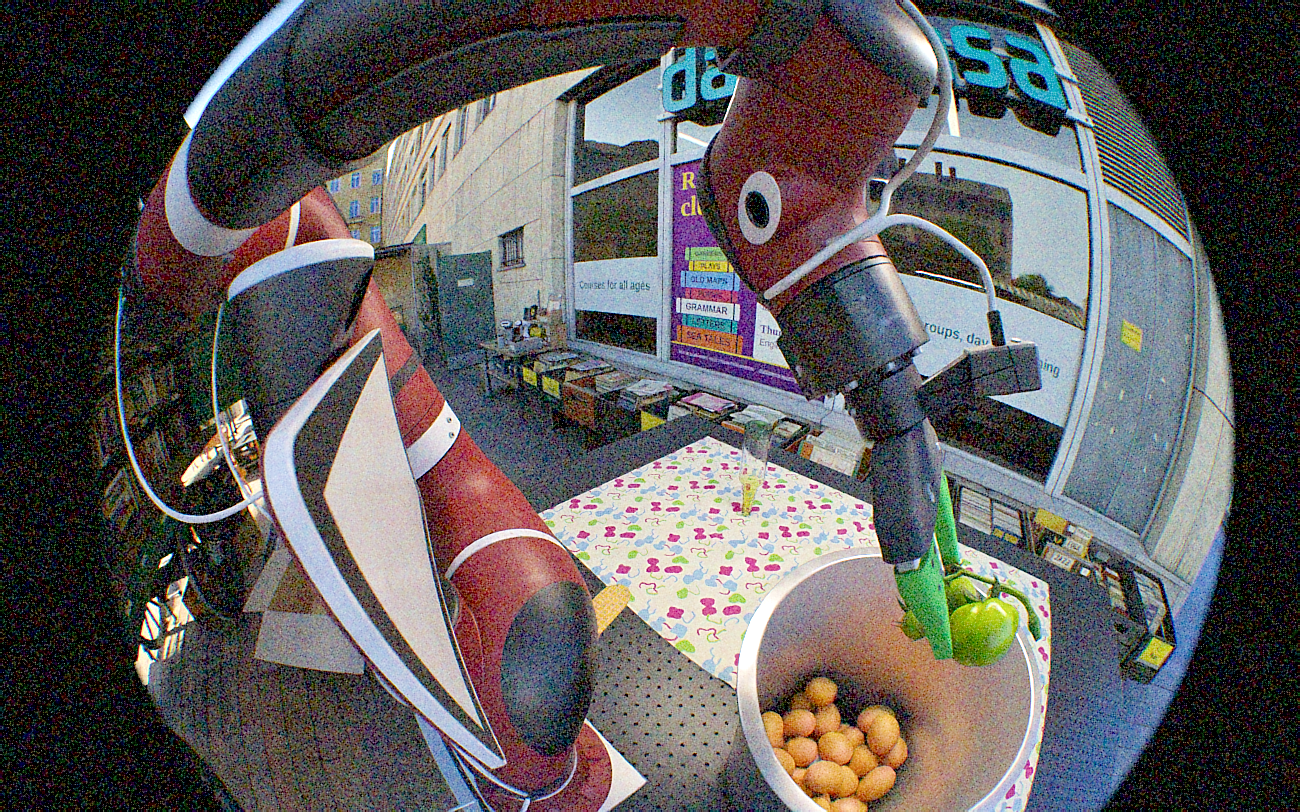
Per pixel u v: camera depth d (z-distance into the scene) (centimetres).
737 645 58.3
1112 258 59.9
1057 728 19.1
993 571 64.2
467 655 18.7
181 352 62.6
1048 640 38.9
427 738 35.4
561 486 105.9
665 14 5.1
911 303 15.4
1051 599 48.6
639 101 280.7
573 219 416.2
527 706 19.6
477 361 623.0
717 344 311.8
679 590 71.1
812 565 32.7
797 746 32.9
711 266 289.3
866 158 11.4
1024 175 117.8
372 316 23.0
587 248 480.3
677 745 41.1
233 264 8.4
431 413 29.2
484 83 6.4
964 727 20.0
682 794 33.6
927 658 30.6
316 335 8.8
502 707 19.3
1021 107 71.2
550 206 392.1
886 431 16.9
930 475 15.4
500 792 24.1
